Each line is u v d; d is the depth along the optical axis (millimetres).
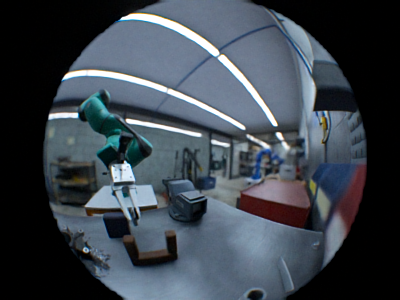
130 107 2161
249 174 4672
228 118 2866
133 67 1001
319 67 70
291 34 237
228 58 972
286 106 1835
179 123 3216
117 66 867
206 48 777
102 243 163
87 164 1331
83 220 201
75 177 1067
